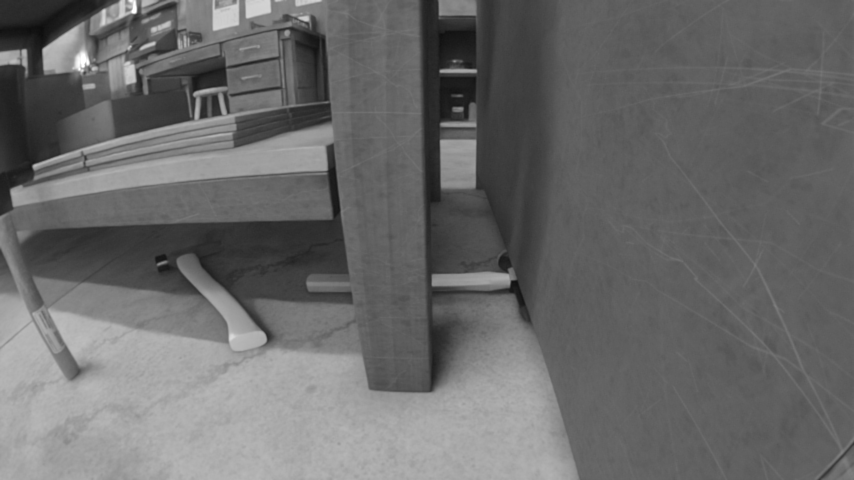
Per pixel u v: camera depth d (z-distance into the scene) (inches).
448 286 19.00
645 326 5.05
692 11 3.19
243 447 9.88
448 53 86.35
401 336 11.56
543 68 10.57
